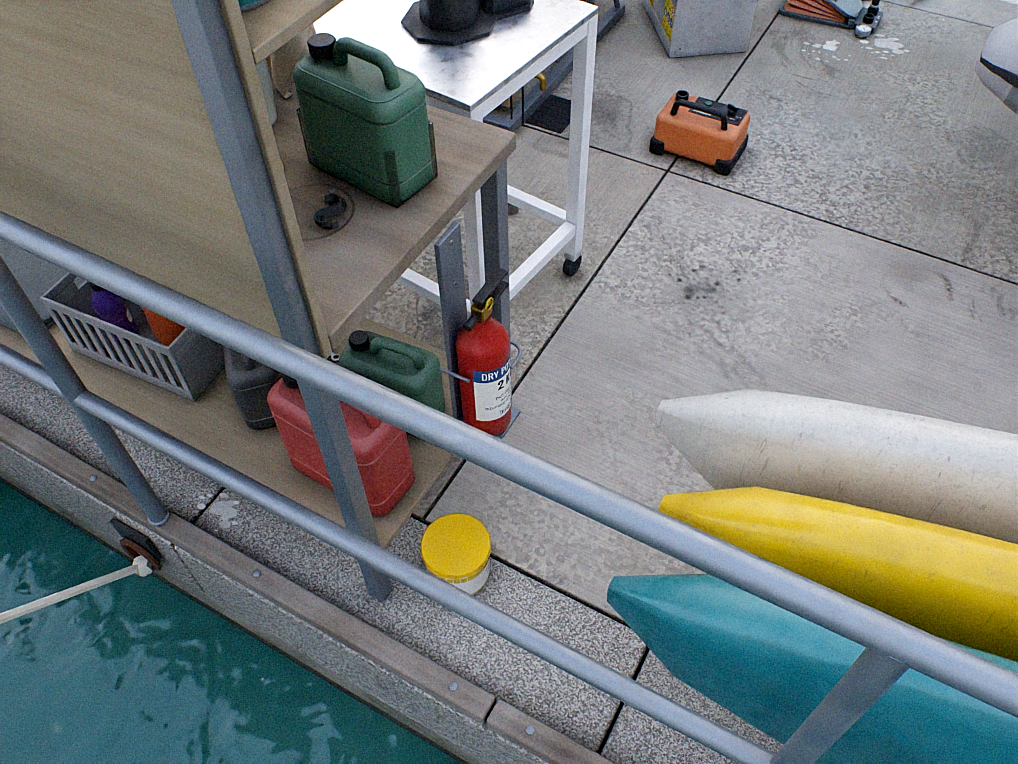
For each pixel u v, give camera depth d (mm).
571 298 2484
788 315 2427
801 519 1370
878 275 2523
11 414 2251
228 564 1911
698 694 1760
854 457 1425
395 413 970
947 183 2789
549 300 2480
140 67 983
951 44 3332
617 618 1875
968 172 2824
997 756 1124
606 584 1919
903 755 1245
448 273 1502
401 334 2191
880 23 3438
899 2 3545
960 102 3080
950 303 2447
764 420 1505
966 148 2907
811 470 1495
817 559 1350
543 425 2199
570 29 1849
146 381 2108
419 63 1768
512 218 2710
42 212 1413
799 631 1232
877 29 3409
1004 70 2117
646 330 2400
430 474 1923
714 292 2489
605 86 3174
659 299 2475
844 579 1346
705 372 2301
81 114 1125
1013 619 1210
